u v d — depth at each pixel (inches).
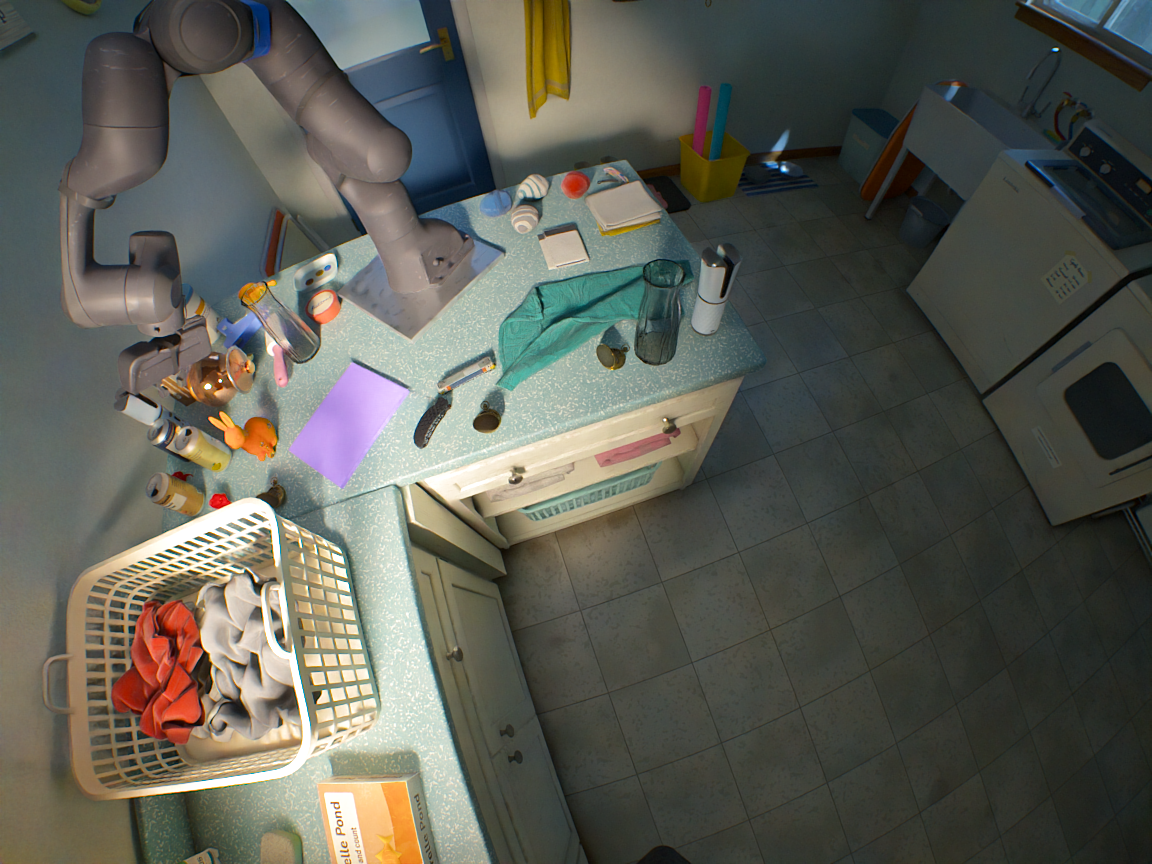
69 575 20.19
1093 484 45.67
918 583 56.18
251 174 59.18
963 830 40.58
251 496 30.42
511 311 35.32
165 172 37.30
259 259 58.96
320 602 22.20
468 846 20.49
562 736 52.64
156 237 19.55
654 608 58.69
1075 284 42.25
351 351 35.14
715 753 50.24
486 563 48.70
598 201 38.80
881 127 79.57
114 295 17.52
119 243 30.02
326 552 28.14
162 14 10.69
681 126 83.71
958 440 64.50
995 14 48.23
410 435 31.44
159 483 26.31
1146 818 34.36
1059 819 37.94
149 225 34.49
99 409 26.15
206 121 46.21
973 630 52.17
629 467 49.20
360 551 28.21
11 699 13.69
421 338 34.97
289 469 31.10
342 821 19.55
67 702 16.22
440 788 22.00
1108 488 44.00
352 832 19.28
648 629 57.63
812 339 74.23
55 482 20.84
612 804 48.52
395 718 23.79
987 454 62.96
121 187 14.73
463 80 63.43
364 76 56.63
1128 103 36.56
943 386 68.84
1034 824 38.57
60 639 18.02
